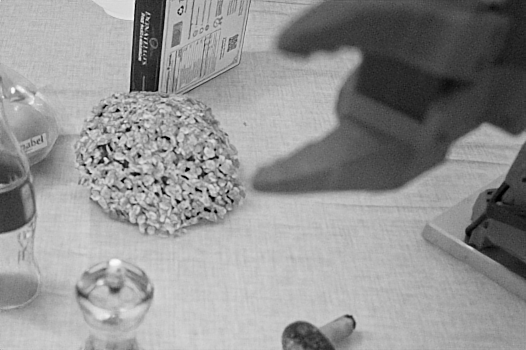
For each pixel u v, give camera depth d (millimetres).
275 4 864
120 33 811
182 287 549
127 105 617
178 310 533
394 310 536
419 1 225
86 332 517
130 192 578
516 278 540
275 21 835
